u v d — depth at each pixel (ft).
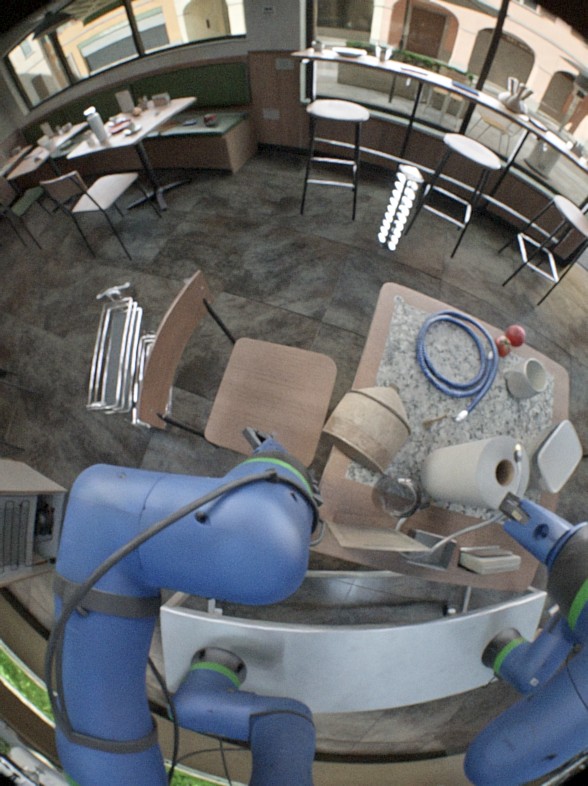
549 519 0.691
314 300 5.112
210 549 0.578
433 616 3.802
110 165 6.076
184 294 2.222
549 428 1.872
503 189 4.659
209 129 4.676
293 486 0.812
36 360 5.021
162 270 5.377
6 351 5.134
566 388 2.157
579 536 0.518
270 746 0.781
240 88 4.226
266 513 0.633
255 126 5.585
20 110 3.329
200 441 4.579
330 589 4.012
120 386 3.409
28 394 4.841
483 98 2.413
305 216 5.631
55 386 4.860
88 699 0.352
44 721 1.296
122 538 0.597
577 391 4.644
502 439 1.325
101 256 5.596
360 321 5.005
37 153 4.018
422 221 5.628
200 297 2.464
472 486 1.325
